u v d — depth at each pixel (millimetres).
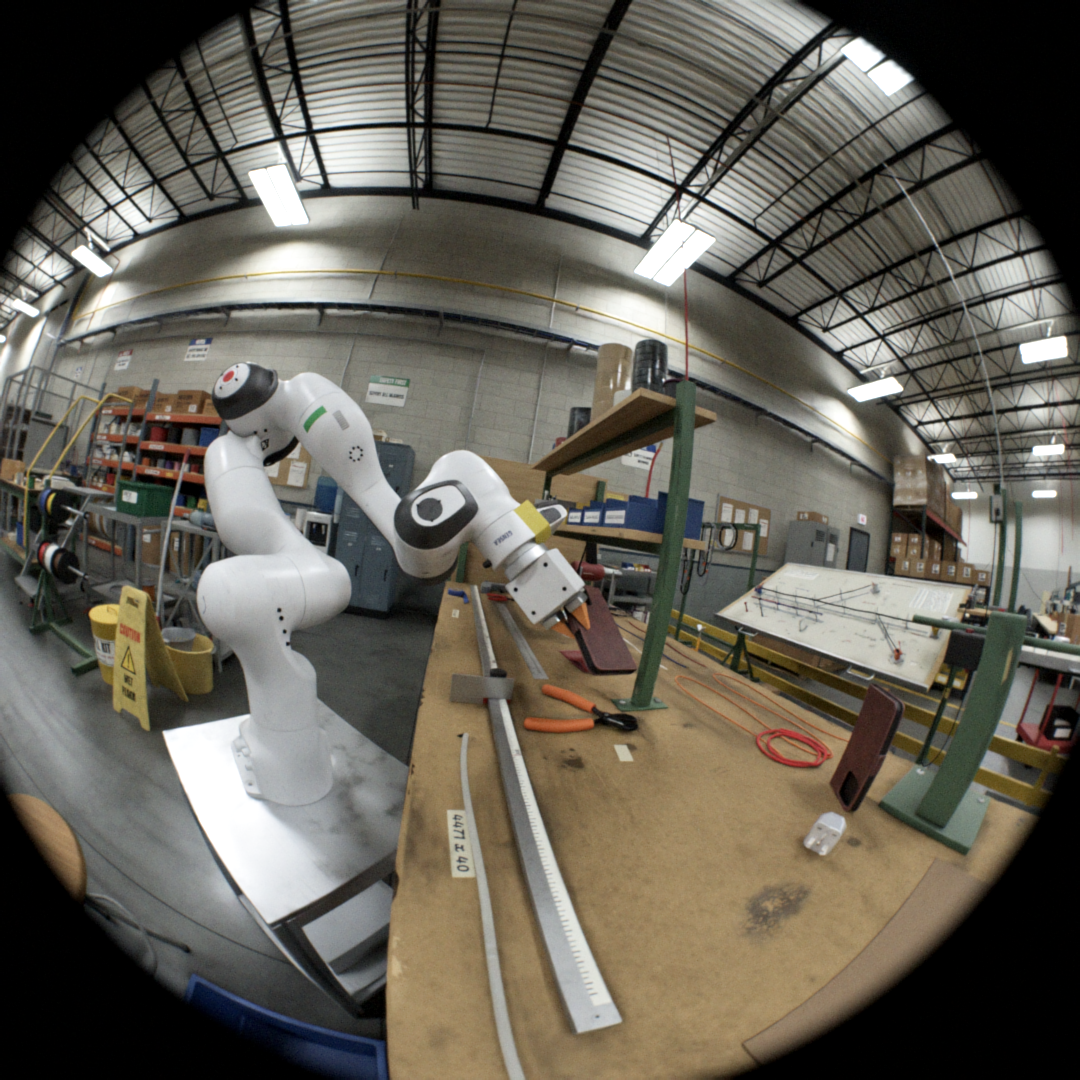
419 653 2693
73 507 1315
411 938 116
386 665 2330
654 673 554
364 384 3676
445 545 431
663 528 593
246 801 309
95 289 2162
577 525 810
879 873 97
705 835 241
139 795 442
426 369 3813
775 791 292
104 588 1260
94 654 854
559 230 4083
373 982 242
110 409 2287
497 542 455
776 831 222
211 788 293
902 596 1255
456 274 3834
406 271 3705
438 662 644
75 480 2128
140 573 1269
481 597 1310
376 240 3592
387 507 539
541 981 92
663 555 566
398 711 1762
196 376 3156
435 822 248
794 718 485
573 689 612
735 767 360
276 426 481
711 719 509
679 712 536
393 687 2031
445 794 292
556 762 380
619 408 652
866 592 1511
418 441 3823
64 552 812
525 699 549
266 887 185
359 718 1585
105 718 612
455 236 3804
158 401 2579
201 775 305
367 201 3509
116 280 2370
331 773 444
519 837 235
